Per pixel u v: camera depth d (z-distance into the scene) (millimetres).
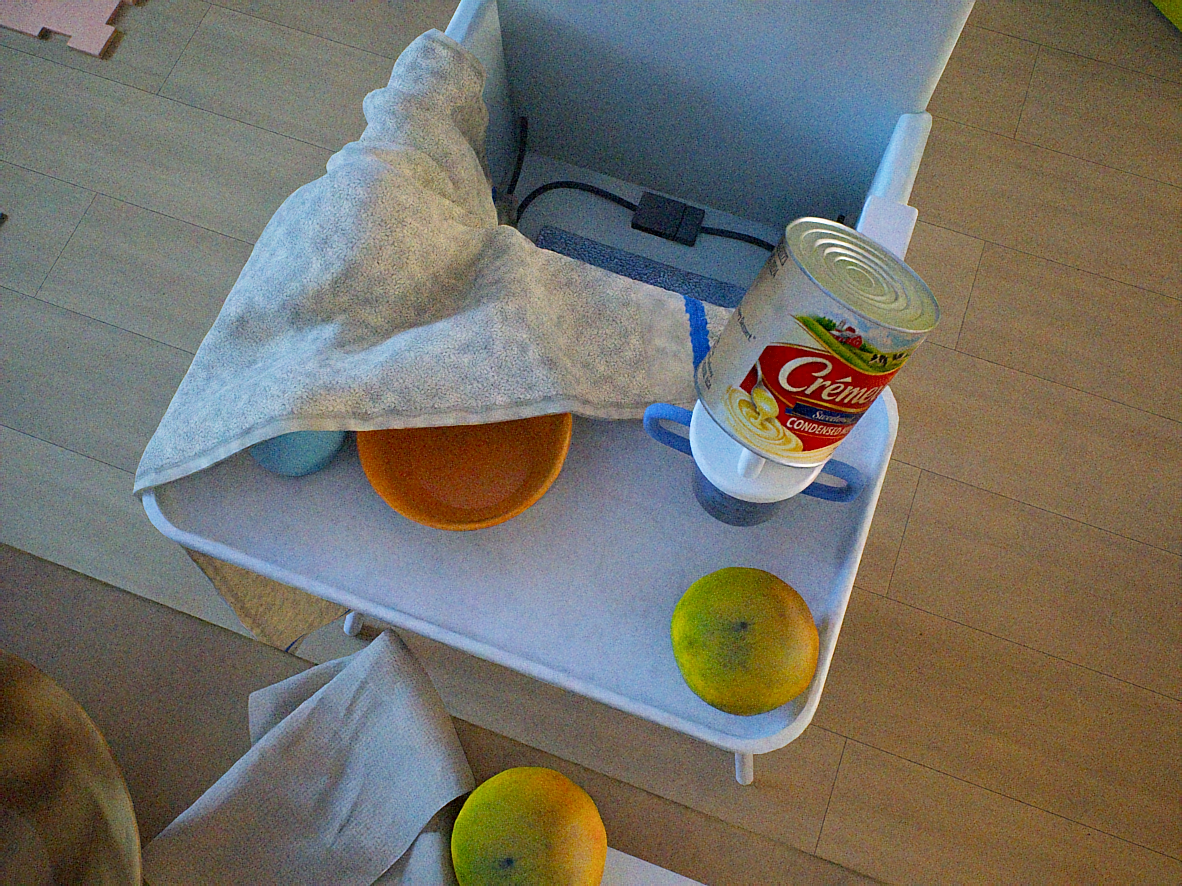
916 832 1262
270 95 1620
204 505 622
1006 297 1498
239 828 566
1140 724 1302
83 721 512
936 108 1605
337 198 606
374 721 573
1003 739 1297
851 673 1324
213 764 584
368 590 605
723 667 527
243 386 591
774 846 569
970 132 1590
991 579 1363
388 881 558
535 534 615
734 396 481
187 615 614
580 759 1292
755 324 467
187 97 1619
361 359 599
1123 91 1613
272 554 612
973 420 1436
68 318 1495
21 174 1575
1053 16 1661
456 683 1323
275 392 566
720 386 487
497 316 607
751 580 549
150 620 611
